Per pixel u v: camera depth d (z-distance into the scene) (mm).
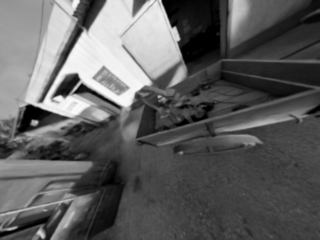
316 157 567
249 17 1552
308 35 1361
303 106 318
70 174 1093
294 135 689
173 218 721
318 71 321
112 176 1448
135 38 1622
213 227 588
